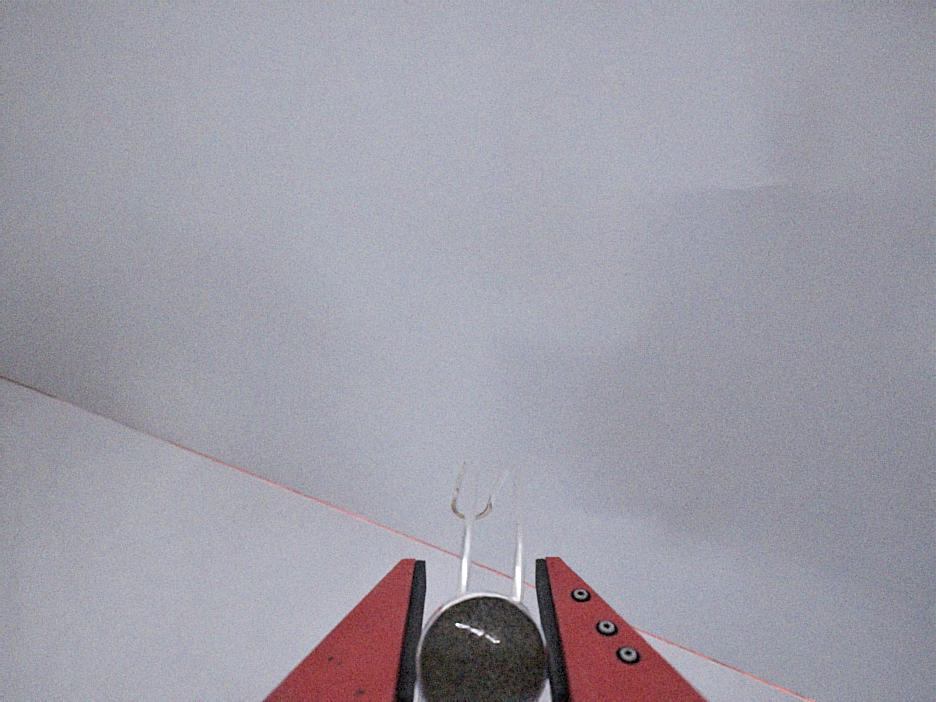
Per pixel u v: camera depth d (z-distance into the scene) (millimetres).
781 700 327
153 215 291
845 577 255
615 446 261
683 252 190
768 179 166
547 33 165
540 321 233
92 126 267
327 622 364
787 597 279
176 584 384
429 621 98
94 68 244
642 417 243
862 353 187
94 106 259
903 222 159
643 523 288
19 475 450
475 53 177
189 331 348
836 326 185
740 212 175
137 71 236
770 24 144
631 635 100
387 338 278
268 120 224
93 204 305
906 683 284
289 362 326
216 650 354
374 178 221
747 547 268
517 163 194
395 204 225
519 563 106
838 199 162
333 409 338
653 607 333
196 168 257
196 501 429
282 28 198
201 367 370
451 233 223
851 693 307
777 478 235
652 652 96
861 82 144
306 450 384
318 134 219
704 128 164
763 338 198
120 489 438
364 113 205
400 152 209
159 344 373
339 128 214
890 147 150
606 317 219
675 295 201
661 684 90
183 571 390
